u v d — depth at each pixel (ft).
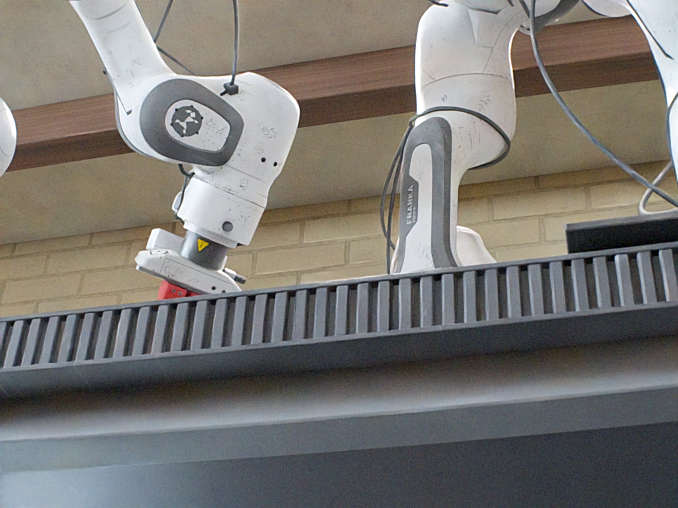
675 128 2.851
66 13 10.061
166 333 2.222
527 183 11.454
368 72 10.090
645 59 9.486
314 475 2.656
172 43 10.307
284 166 11.573
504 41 4.097
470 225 11.310
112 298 11.881
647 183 2.979
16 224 12.525
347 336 2.103
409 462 2.583
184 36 10.234
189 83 3.886
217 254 4.078
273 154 4.027
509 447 2.508
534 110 10.767
